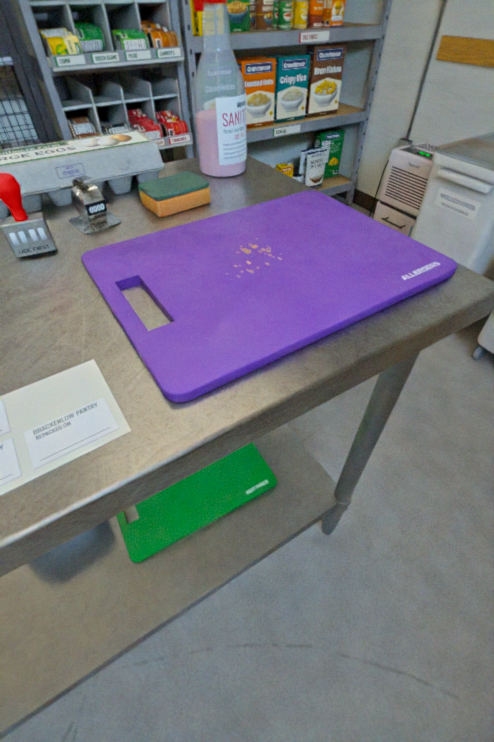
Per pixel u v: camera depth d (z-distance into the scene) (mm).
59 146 563
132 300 401
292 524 840
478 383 1451
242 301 377
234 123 599
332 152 2456
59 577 767
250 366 319
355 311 365
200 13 1533
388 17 1918
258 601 941
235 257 438
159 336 340
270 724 784
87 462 264
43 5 1277
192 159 726
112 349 347
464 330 1673
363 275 410
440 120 1931
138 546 796
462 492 1140
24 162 513
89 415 291
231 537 821
